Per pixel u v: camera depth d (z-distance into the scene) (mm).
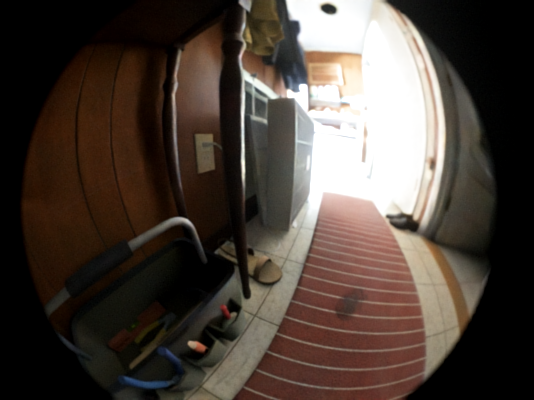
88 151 97
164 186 282
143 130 195
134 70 104
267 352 181
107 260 91
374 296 254
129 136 171
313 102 1733
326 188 1216
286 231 611
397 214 606
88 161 103
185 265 329
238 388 101
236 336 204
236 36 89
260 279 366
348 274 354
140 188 226
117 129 141
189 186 353
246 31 211
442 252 248
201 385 93
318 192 1104
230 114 144
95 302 86
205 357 112
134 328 147
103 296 109
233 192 191
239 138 163
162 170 268
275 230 621
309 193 921
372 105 1276
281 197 524
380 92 742
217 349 143
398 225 537
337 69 1255
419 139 430
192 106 284
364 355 116
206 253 268
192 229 232
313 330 219
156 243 280
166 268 273
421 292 177
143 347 120
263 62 433
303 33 850
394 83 499
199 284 342
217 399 67
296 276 385
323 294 308
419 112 334
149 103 180
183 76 217
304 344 190
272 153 474
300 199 657
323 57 1233
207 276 328
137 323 163
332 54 1126
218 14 69
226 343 201
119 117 134
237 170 179
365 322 195
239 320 197
